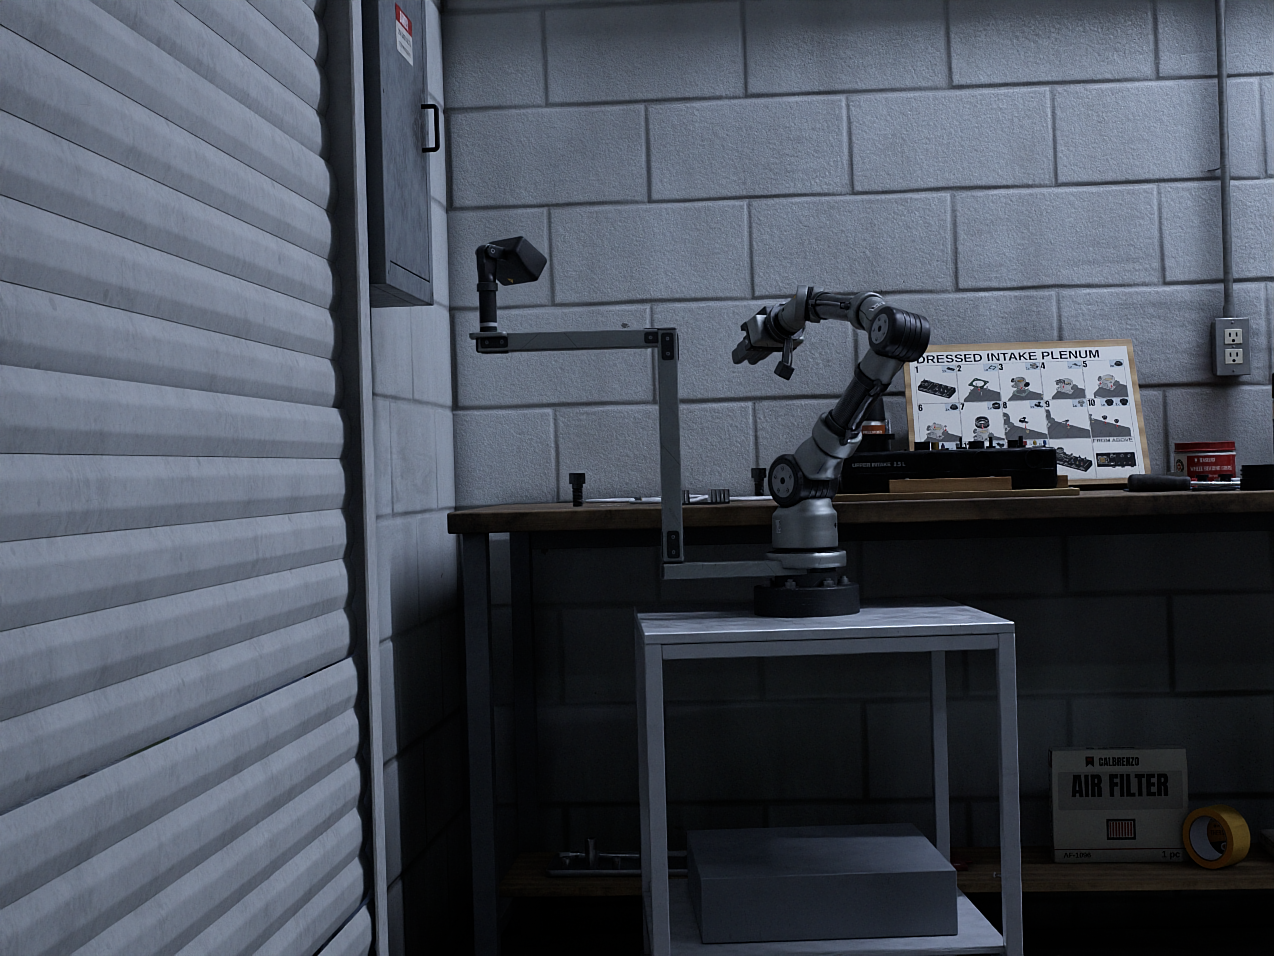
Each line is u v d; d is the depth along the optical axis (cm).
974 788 358.3
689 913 290.8
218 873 185.4
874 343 271.5
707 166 361.9
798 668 361.0
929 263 358.5
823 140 360.0
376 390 295.9
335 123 253.7
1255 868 324.1
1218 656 354.2
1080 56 355.8
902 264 358.9
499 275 291.4
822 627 263.7
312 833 223.5
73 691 151.9
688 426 362.6
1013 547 357.4
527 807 357.5
